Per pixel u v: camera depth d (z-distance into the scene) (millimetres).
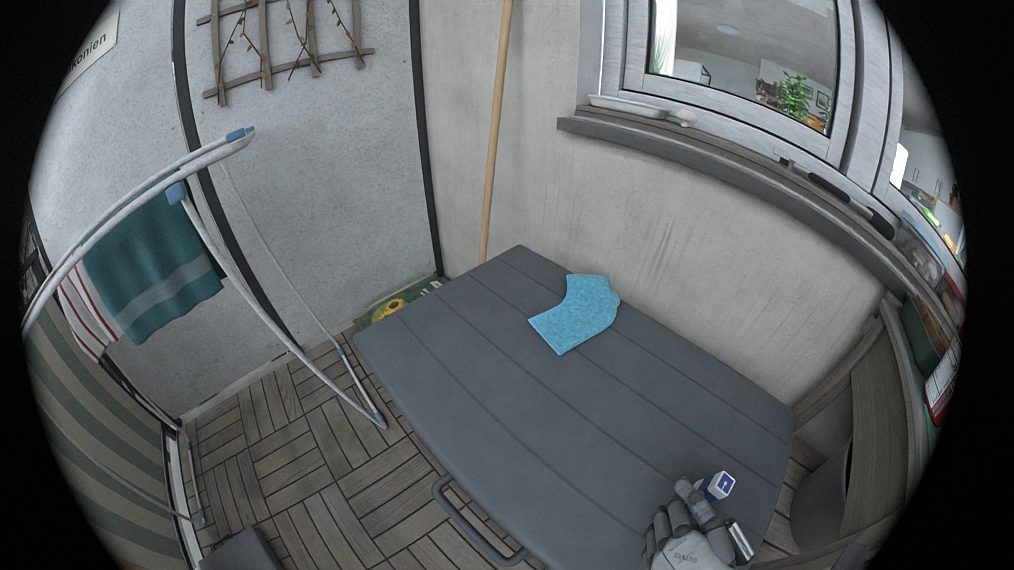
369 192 964
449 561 502
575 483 280
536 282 580
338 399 897
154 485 270
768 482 208
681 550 120
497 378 407
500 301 538
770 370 416
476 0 534
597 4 410
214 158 220
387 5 604
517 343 459
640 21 407
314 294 984
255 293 797
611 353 436
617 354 433
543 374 411
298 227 826
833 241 241
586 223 682
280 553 409
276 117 598
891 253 127
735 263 428
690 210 465
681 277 540
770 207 331
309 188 794
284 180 717
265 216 721
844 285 237
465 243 1169
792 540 141
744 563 87
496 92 583
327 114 710
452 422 351
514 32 531
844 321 245
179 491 403
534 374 411
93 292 194
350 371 978
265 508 516
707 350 546
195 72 326
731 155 352
